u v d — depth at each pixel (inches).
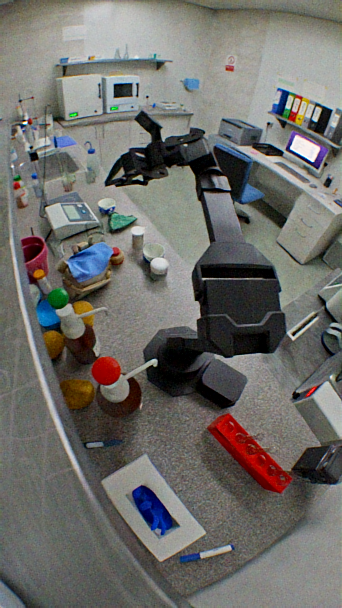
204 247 88.69
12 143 65.94
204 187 11.88
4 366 4.24
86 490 3.14
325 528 12.34
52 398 4.11
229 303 9.22
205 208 11.83
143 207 101.58
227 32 69.80
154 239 36.32
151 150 15.46
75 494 3.06
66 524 2.70
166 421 21.54
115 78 74.36
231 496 17.35
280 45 55.85
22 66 59.10
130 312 28.46
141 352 25.62
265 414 22.23
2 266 5.77
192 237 91.57
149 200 105.36
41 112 83.43
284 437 20.73
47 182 46.30
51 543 2.41
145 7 54.22
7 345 4.51
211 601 9.38
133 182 18.61
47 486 3.07
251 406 22.73
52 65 66.24
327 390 24.91
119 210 40.41
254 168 101.39
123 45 71.57
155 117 94.62
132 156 13.97
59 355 24.56
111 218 36.60
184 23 68.04
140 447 19.91
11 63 54.78
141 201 104.45
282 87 71.54
